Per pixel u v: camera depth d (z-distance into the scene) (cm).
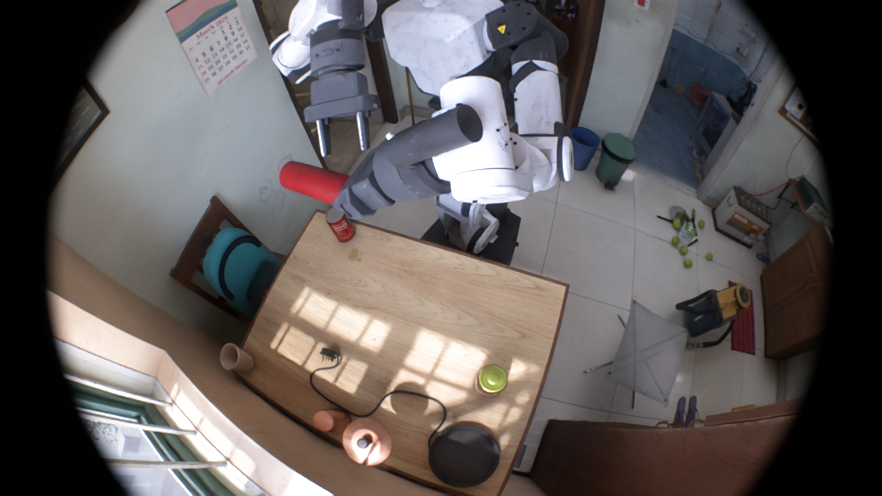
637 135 224.5
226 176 104.8
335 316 85.7
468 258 91.9
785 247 127.5
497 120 26.5
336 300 88.2
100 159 43.1
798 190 96.1
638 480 37.1
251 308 109.0
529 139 48.5
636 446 45.4
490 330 80.8
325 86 38.8
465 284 87.9
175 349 58.1
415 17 50.6
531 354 76.5
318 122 41.9
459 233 141.0
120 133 48.0
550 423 116.9
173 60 56.2
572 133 192.7
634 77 138.7
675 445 32.8
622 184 196.4
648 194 190.9
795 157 89.8
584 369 139.3
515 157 35.3
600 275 164.1
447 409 71.2
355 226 100.7
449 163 28.1
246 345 81.9
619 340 144.1
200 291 97.6
